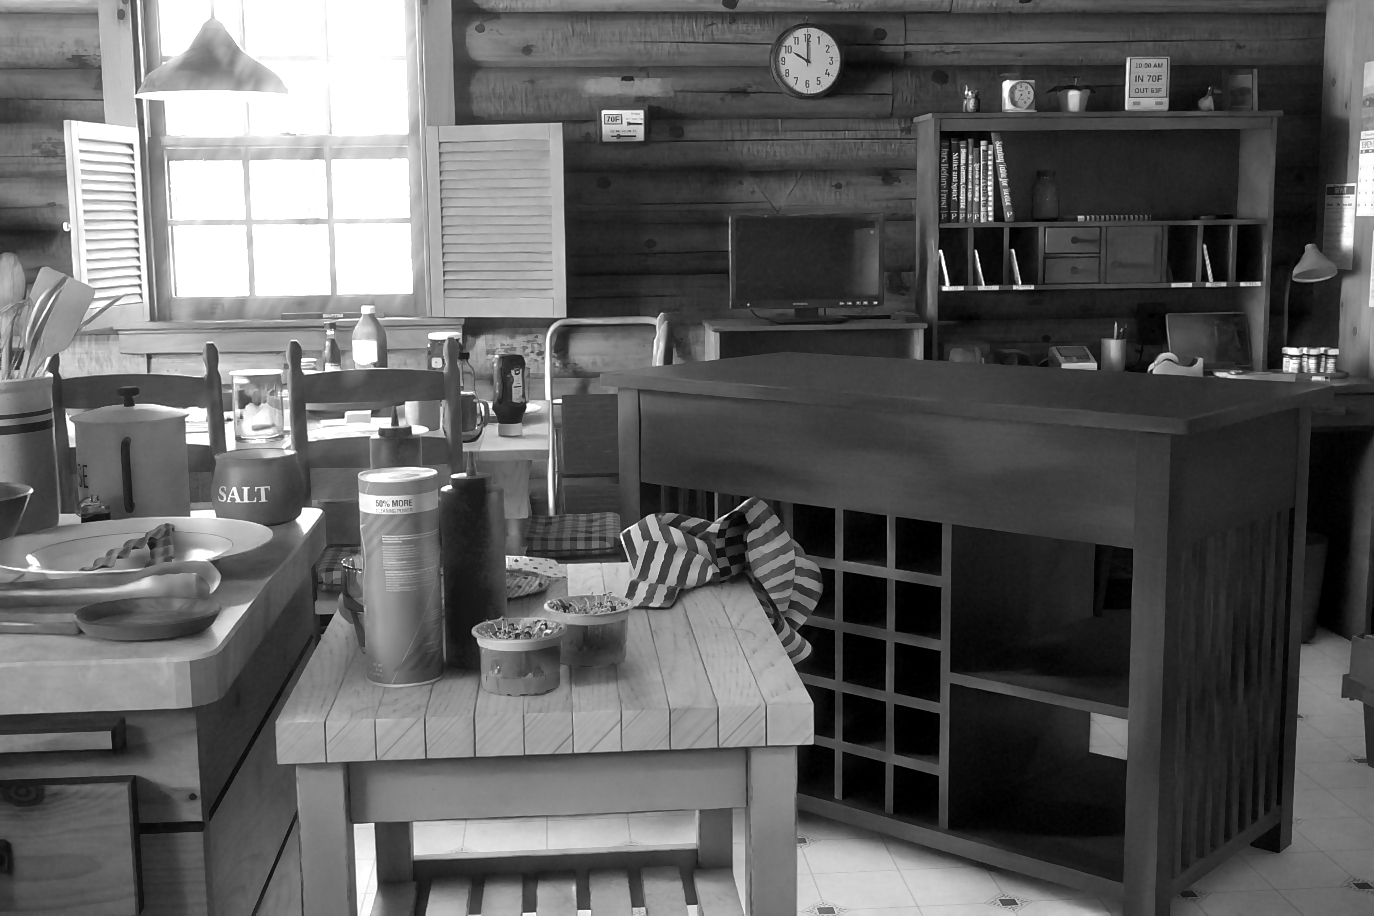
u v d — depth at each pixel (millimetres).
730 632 1560
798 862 3182
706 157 4863
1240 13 4967
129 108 4679
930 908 2965
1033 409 2795
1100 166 4946
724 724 1329
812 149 4883
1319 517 4933
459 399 3382
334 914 1335
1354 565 4722
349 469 3547
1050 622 3299
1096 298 5026
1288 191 5024
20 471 1758
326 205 4825
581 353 4911
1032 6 4894
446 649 1453
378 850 1852
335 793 1320
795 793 1354
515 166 4662
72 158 4267
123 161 4566
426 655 1393
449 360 3356
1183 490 2711
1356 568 4711
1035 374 3331
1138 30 4914
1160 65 4766
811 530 3276
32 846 1280
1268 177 4779
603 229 4880
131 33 4656
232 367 4841
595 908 1782
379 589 1378
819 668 3289
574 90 4800
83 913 1291
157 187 4768
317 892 1331
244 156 4780
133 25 4671
